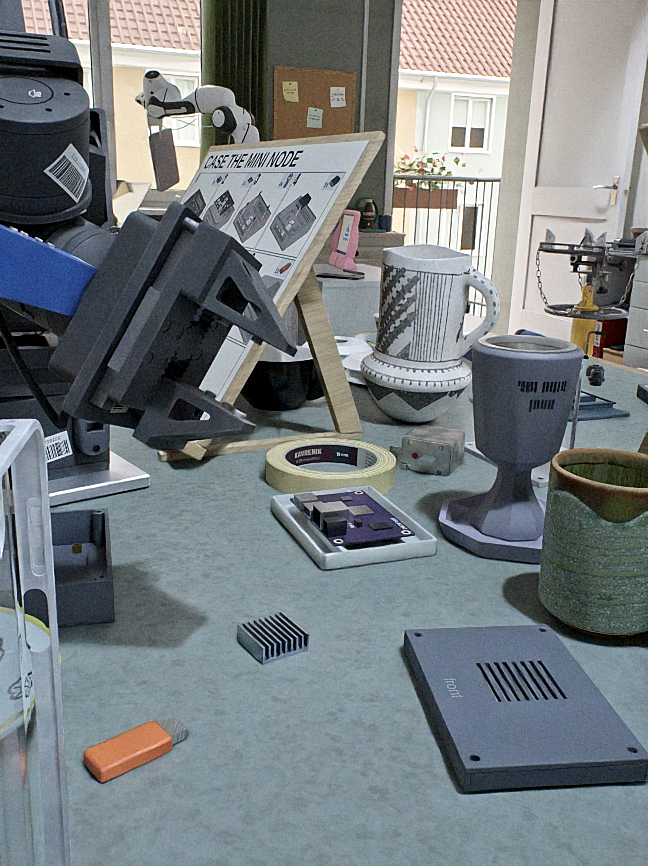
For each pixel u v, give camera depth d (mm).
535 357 526
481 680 397
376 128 4967
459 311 833
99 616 461
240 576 523
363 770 353
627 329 4250
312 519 583
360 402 960
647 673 431
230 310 367
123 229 373
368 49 4821
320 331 769
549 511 464
